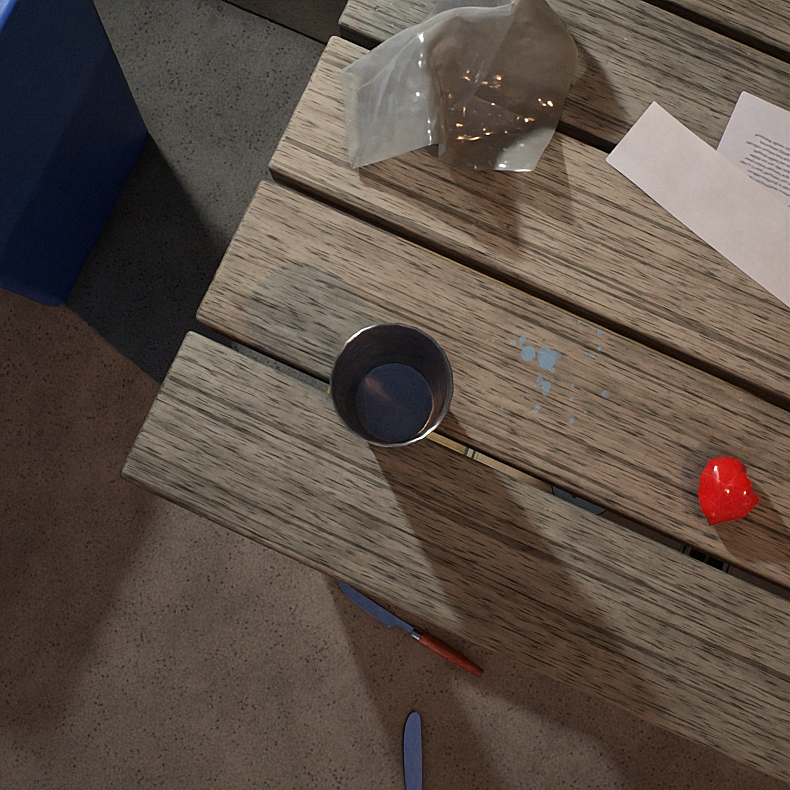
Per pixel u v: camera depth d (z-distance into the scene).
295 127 0.931
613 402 0.894
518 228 0.918
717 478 0.859
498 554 0.872
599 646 0.860
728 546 0.875
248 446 0.884
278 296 0.906
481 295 0.908
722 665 0.859
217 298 0.905
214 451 0.883
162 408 0.888
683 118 0.937
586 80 0.941
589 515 0.879
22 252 1.454
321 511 0.876
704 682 0.857
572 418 0.891
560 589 0.868
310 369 0.896
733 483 0.856
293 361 0.897
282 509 0.876
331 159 0.926
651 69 0.944
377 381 0.892
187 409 0.889
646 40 0.948
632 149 0.931
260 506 0.876
